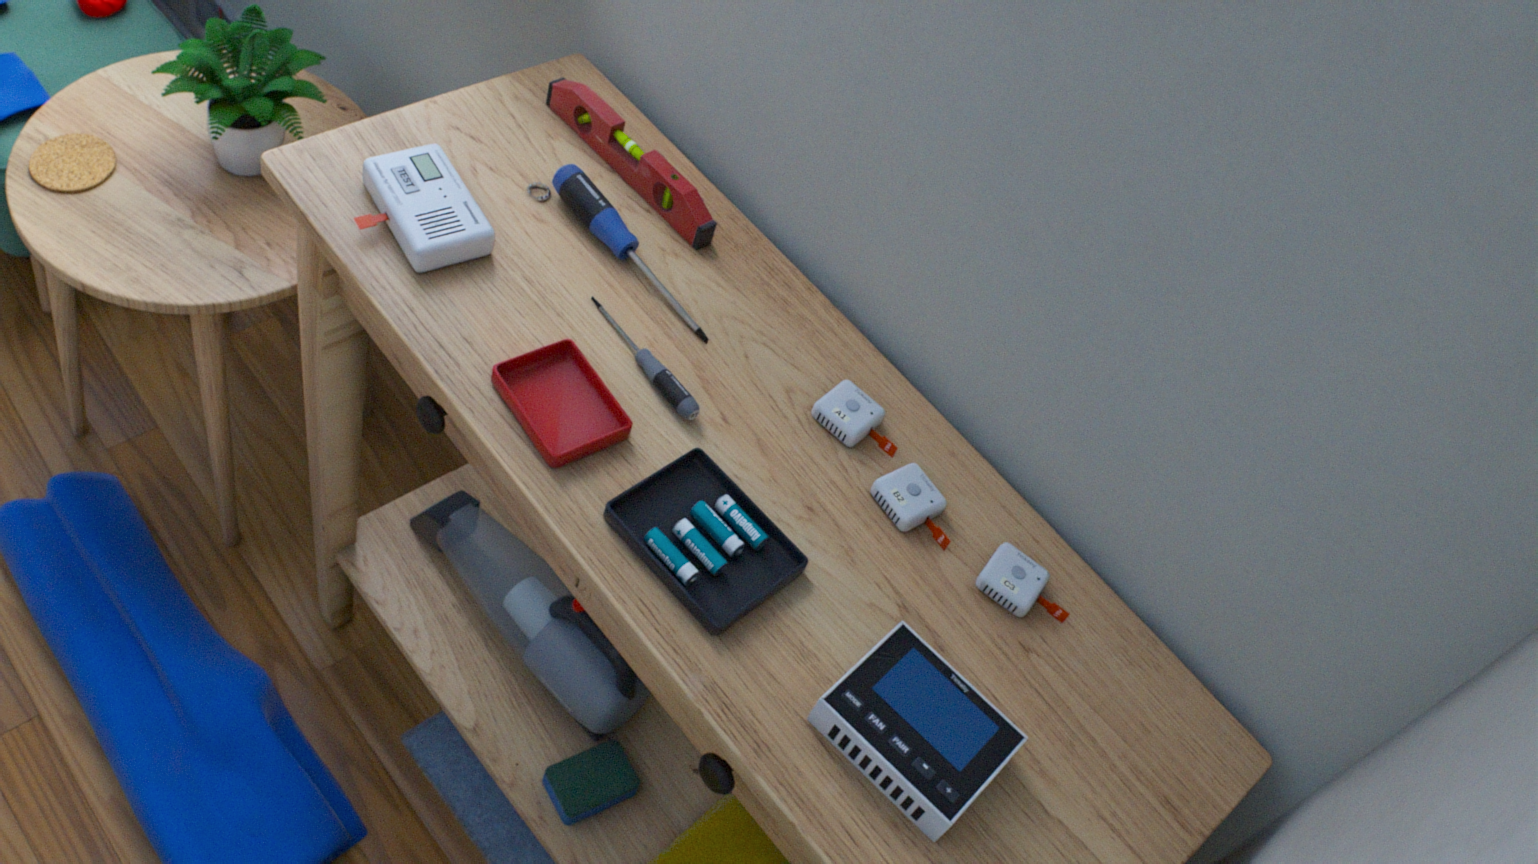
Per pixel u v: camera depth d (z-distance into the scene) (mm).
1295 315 849
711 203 1221
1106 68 882
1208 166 854
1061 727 964
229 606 1704
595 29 1310
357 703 1670
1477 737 692
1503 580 804
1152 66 854
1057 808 921
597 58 1328
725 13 1153
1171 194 885
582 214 1143
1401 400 813
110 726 1495
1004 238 1018
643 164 1178
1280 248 837
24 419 1790
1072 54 899
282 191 1106
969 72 975
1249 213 845
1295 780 1010
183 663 1543
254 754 1522
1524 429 754
